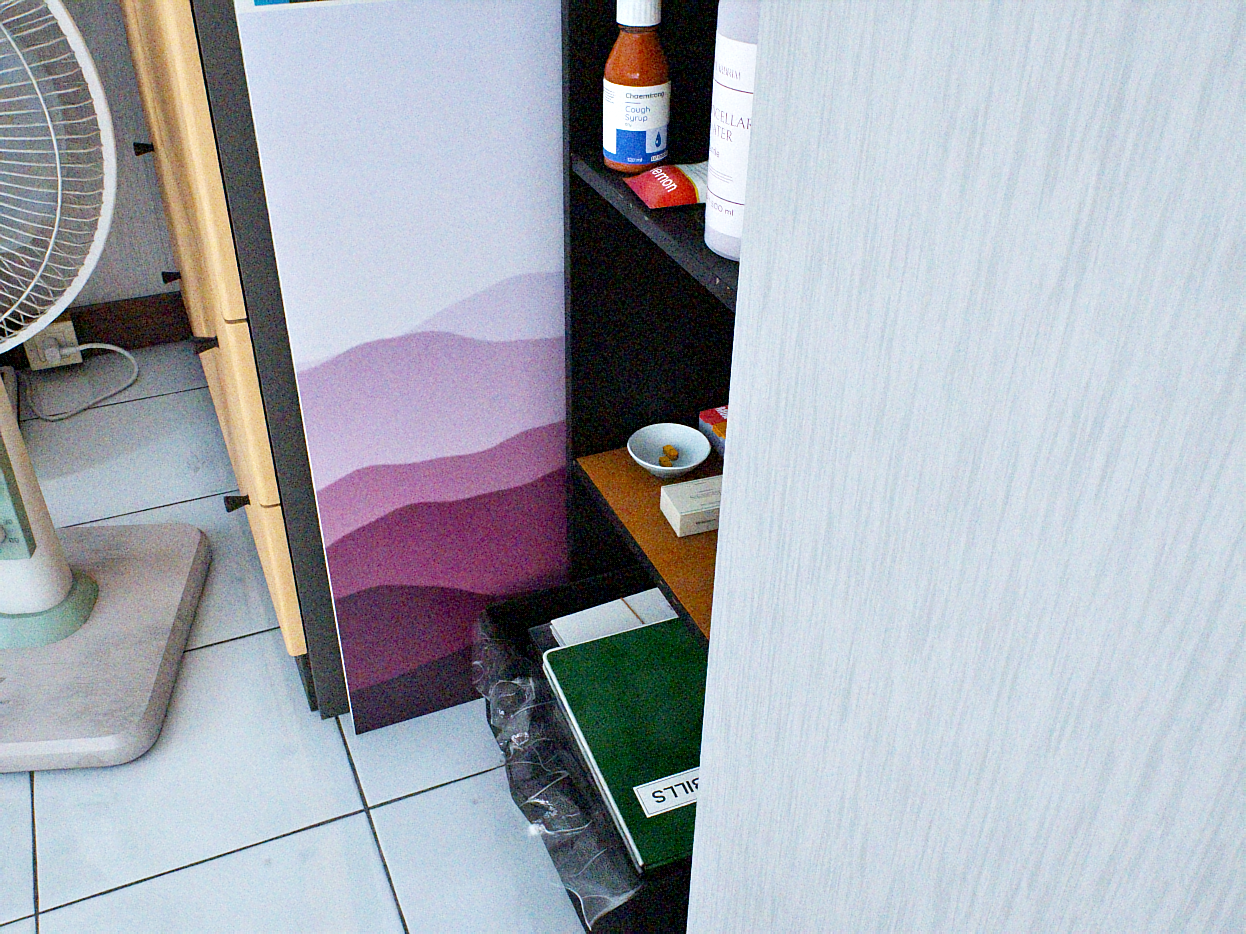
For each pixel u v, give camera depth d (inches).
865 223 17.37
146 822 44.88
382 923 41.43
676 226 32.46
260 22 33.74
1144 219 12.61
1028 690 16.20
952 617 17.50
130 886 42.53
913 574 18.21
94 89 36.41
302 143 35.90
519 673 47.81
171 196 55.63
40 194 37.91
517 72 37.52
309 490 43.15
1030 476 15.20
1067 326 14.01
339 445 41.59
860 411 18.60
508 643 46.67
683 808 37.35
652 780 38.11
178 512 61.21
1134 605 13.98
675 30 36.61
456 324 41.10
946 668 17.93
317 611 46.21
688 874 35.41
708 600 37.33
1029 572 15.64
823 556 20.73
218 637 53.43
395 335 40.36
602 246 39.63
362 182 37.25
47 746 46.10
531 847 44.19
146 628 51.24
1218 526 12.58
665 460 43.12
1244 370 11.86
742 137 28.68
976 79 14.53
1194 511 12.84
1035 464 15.06
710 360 44.13
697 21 36.75
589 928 39.55
